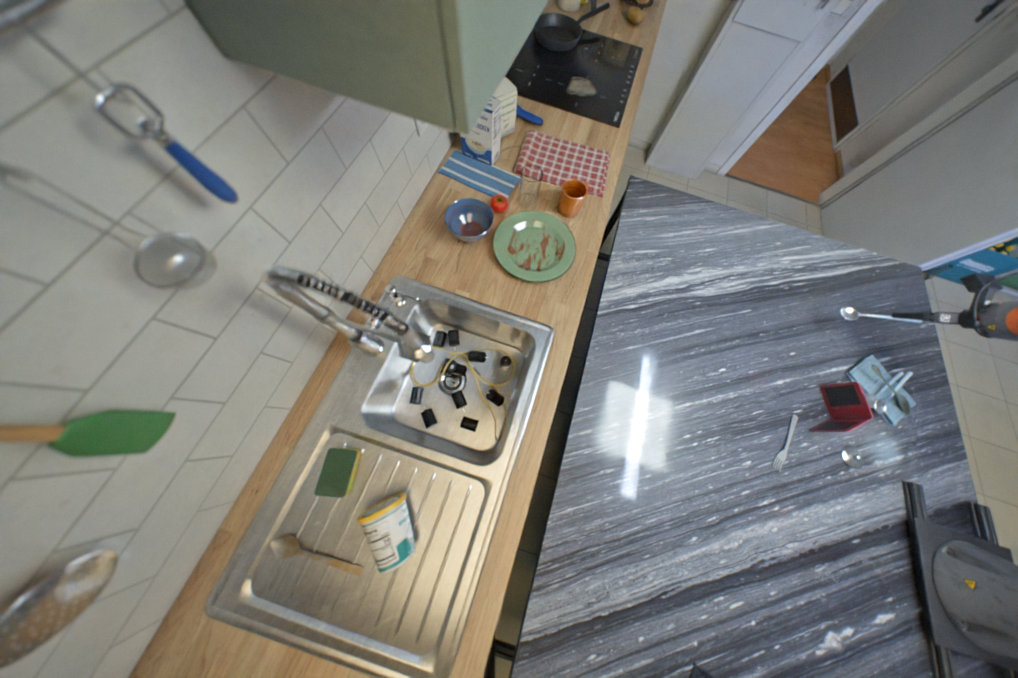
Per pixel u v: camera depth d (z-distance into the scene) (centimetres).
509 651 112.3
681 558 80.4
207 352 48.6
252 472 67.1
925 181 178.0
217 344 49.8
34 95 26.5
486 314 86.2
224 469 59.4
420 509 67.9
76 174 30.1
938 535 85.9
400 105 36.5
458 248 93.4
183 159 32.8
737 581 79.9
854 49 294.9
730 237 123.0
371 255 83.5
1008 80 156.6
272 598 60.2
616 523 81.8
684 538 82.2
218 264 45.8
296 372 70.1
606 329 102.4
